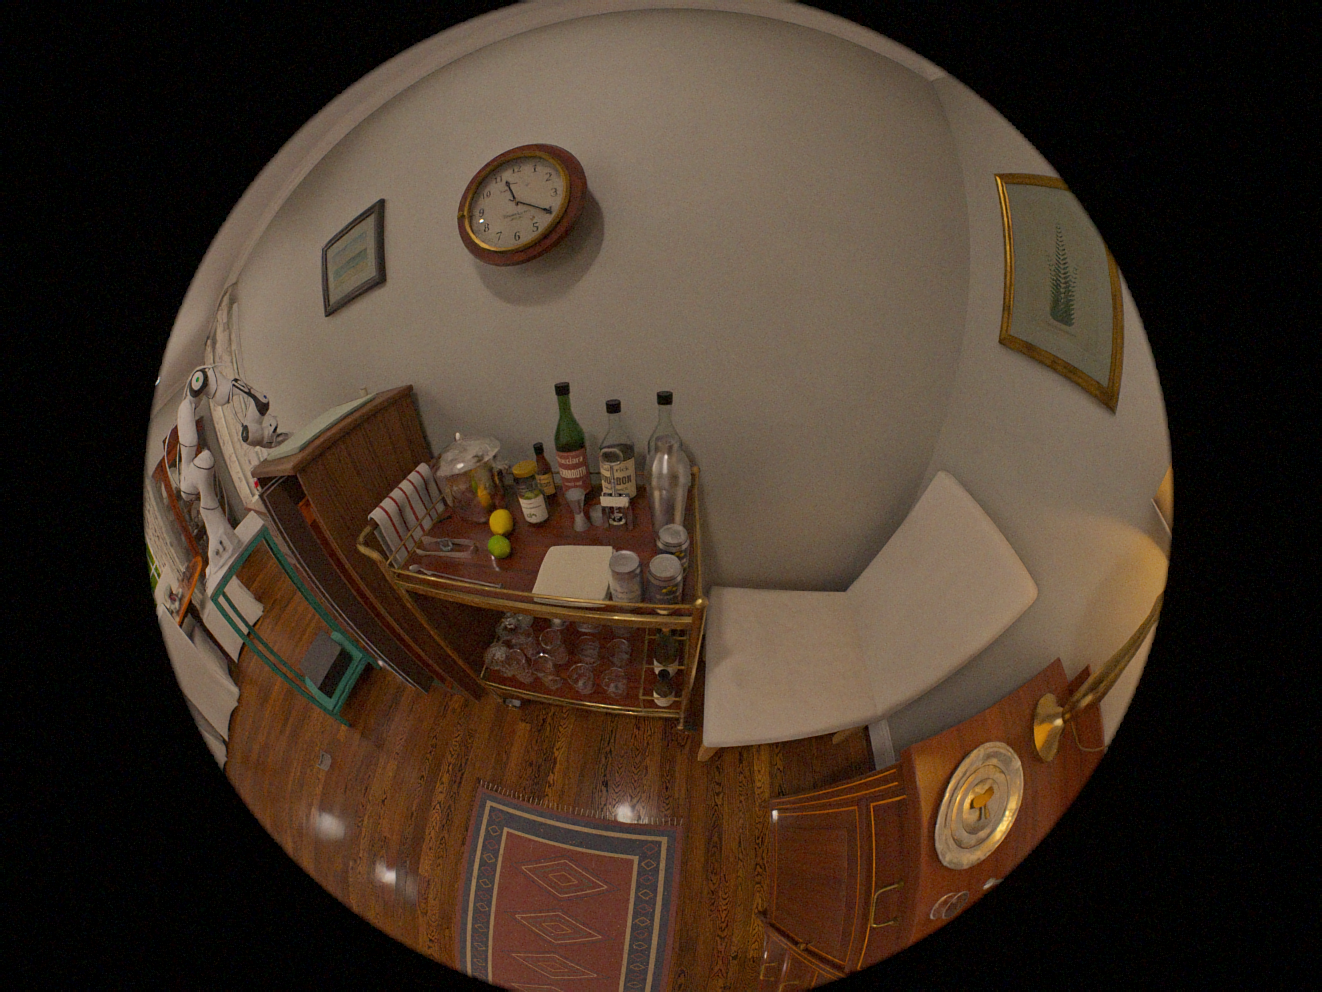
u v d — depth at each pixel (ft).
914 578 2.141
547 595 1.702
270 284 1.247
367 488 2.006
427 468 2.527
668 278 1.986
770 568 3.616
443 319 2.148
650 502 2.077
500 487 2.434
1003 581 1.225
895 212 1.335
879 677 2.121
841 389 2.345
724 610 3.032
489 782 2.496
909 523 2.388
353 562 1.812
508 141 1.196
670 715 2.825
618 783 2.719
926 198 1.128
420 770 2.340
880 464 2.708
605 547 2.155
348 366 2.326
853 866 0.630
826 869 0.799
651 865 1.813
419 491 2.407
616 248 1.861
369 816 1.337
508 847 1.785
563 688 3.062
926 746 0.714
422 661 2.929
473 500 2.250
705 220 1.695
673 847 2.014
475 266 1.892
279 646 2.879
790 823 1.565
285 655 2.804
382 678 3.333
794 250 1.749
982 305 1.418
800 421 2.559
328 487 1.564
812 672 2.385
